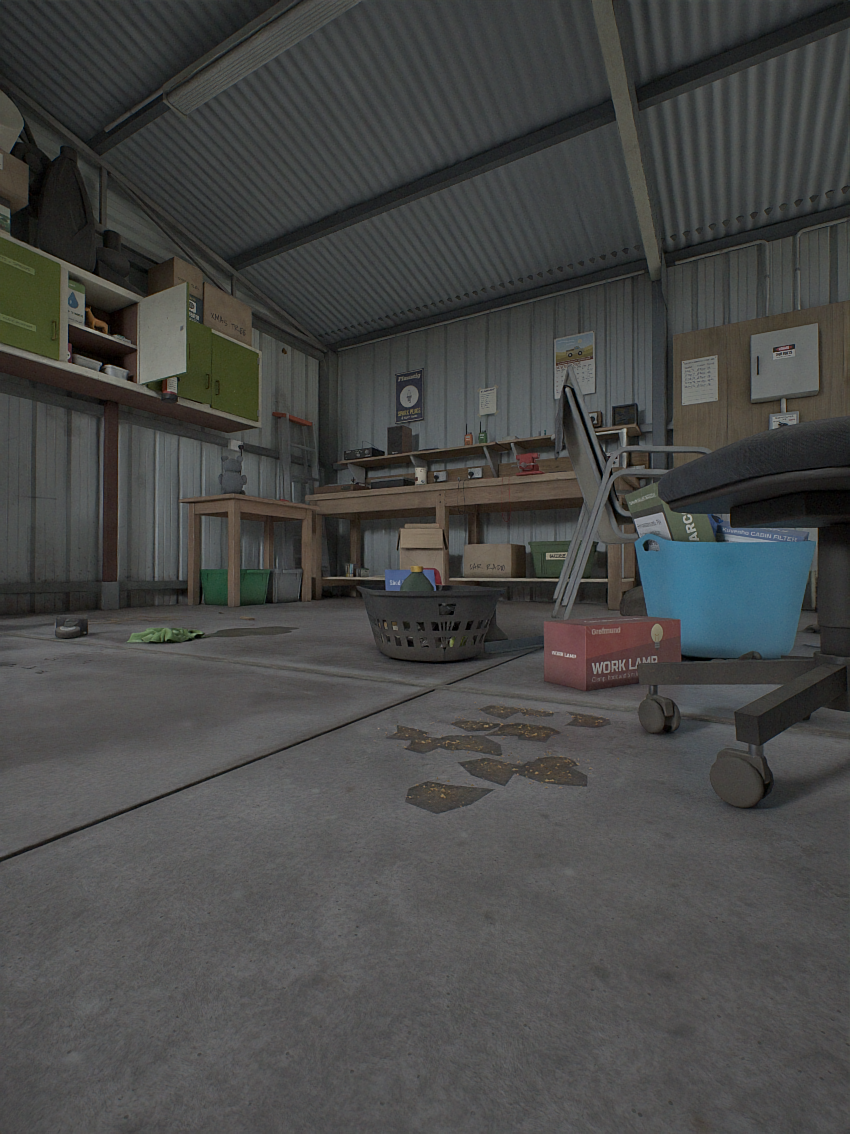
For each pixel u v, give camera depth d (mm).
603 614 2993
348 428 5207
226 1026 288
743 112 2822
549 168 3240
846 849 470
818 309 3311
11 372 2914
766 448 556
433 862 449
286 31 2368
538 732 810
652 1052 272
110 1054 271
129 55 2843
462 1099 248
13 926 368
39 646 1730
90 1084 255
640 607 2348
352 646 1730
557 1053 271
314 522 4491
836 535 670
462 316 4534
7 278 2623
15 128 2599
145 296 3322
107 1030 285
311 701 1002
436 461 4720
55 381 3053
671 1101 247
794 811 544
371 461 4719
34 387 3129
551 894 405
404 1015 295
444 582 3878
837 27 2352
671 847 474
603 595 4004
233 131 3192
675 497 760
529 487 3575
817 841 484
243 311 3932
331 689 1104
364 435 5111
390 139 3160
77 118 3217
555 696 1042
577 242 3764
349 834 497
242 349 3866
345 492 4297
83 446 3348
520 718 887
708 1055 270
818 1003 303
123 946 349
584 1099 248
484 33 2579
